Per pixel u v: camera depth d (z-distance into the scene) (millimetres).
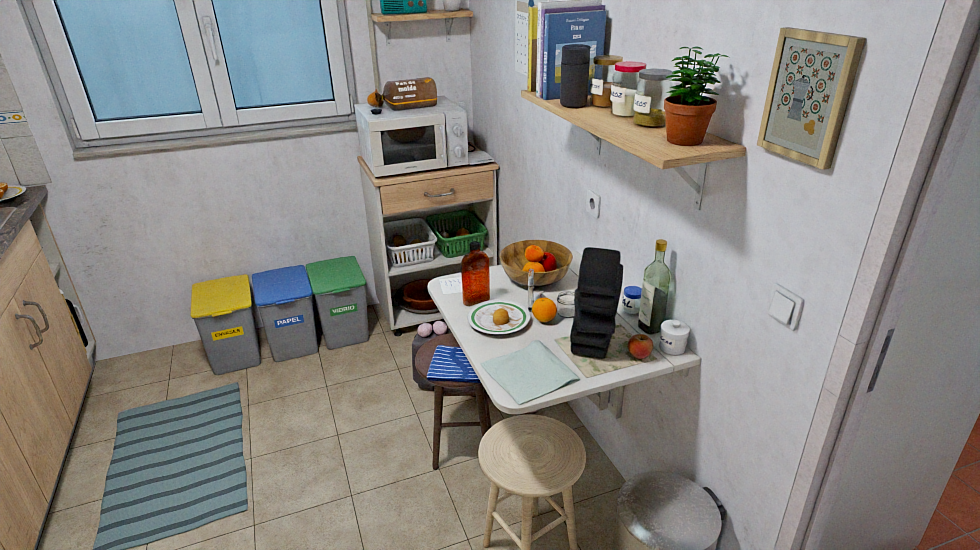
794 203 1311
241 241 3013
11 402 1988
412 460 2402
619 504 1711
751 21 1331
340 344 3062
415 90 2729
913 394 1529
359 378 2859
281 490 2287
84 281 2839
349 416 2631
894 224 1112
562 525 2128
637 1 1690
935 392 1563
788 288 1371
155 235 2859
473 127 3177
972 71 988
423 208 2864
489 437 1876
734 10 1371
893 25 1051
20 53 2395
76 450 2494
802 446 1423
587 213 2184
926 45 1008
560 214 2393
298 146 2910
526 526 1799
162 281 2963
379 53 2856
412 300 3195
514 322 1882
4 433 1909
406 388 2789
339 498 2248
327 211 3101
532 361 1706
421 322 3146
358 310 3006
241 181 2888
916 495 1791
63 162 2602
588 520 2144
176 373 2919
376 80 2875
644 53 1702
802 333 1358
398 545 2070
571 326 1866
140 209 2787
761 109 1348
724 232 1531
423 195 2816
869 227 1159
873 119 1113
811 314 1325
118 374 2923
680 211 1680
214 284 2951
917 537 1925
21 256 2276
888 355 1411
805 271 1318
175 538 2117
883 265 1153
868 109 1118
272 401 2727
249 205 2950
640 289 1903
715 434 1723
